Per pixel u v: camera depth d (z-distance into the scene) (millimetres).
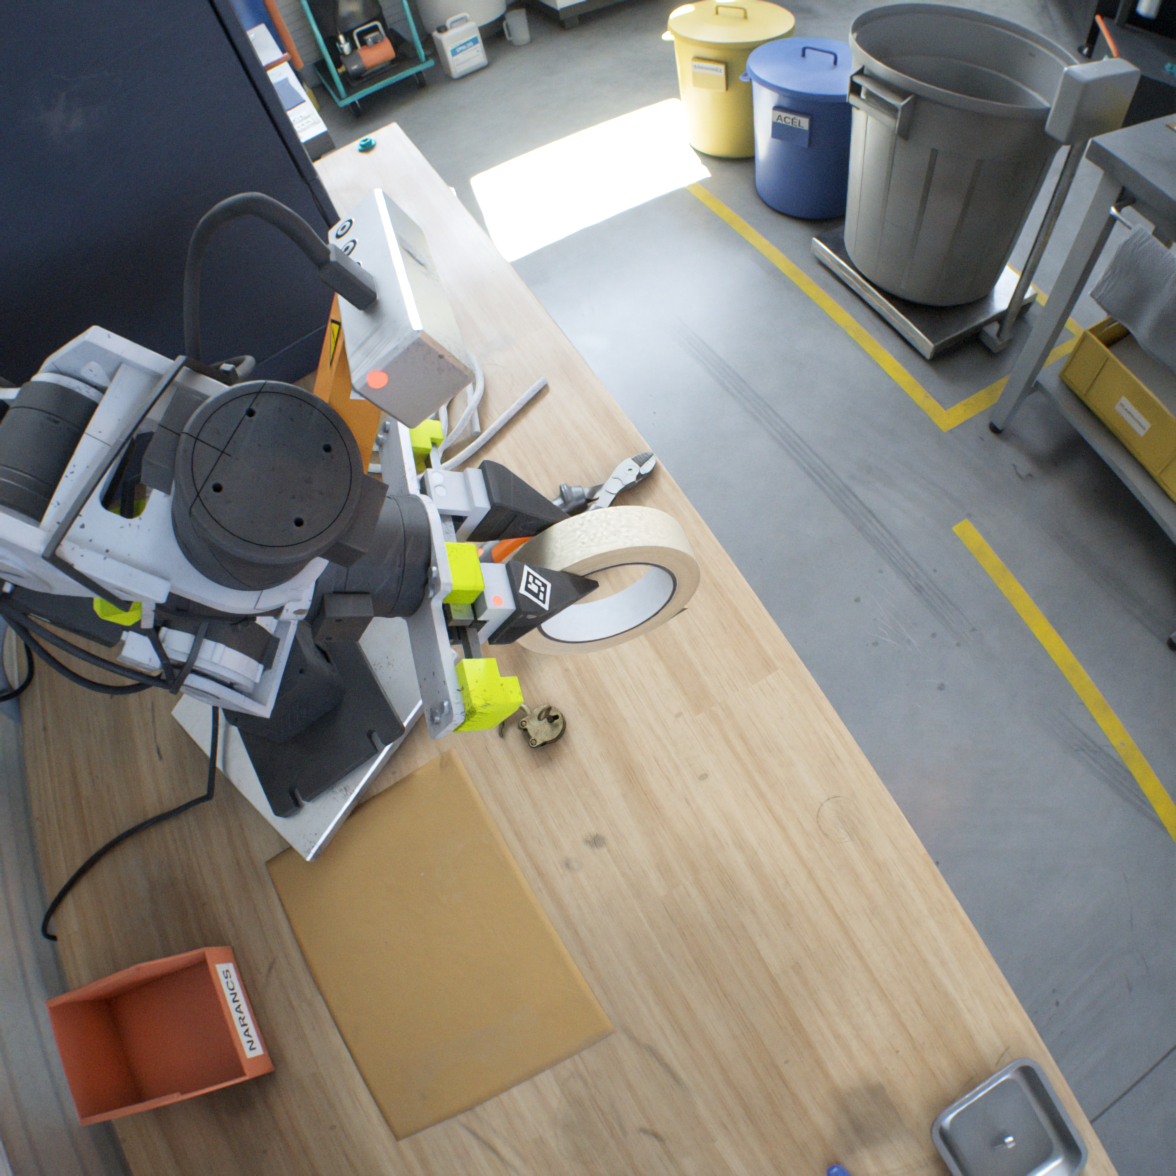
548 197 2155
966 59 1342
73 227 429
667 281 1902
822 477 1575
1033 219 1859
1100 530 1419
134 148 411
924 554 1463
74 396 200
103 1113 349
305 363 681
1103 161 845
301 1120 405
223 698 401
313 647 500
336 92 2553
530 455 607
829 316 1773
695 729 491
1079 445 1514
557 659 527
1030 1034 368
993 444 1548
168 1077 420
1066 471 1492
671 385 1741
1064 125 976
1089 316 1674
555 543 337
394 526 273
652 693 506
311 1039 431
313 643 506
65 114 355
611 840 468
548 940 444
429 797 497
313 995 445
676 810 470
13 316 450
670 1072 398
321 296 626
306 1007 441
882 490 1540
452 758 507
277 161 490
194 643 367
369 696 510
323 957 455
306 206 540
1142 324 911
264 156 480
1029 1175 324
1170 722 1220
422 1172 383
